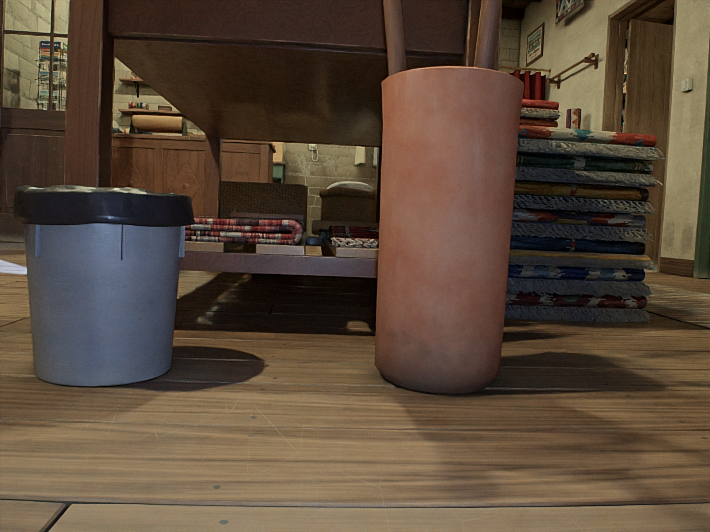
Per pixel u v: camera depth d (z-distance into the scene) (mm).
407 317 814
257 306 1562
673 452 620
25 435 588
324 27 1138
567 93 5389
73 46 1083
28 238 766
